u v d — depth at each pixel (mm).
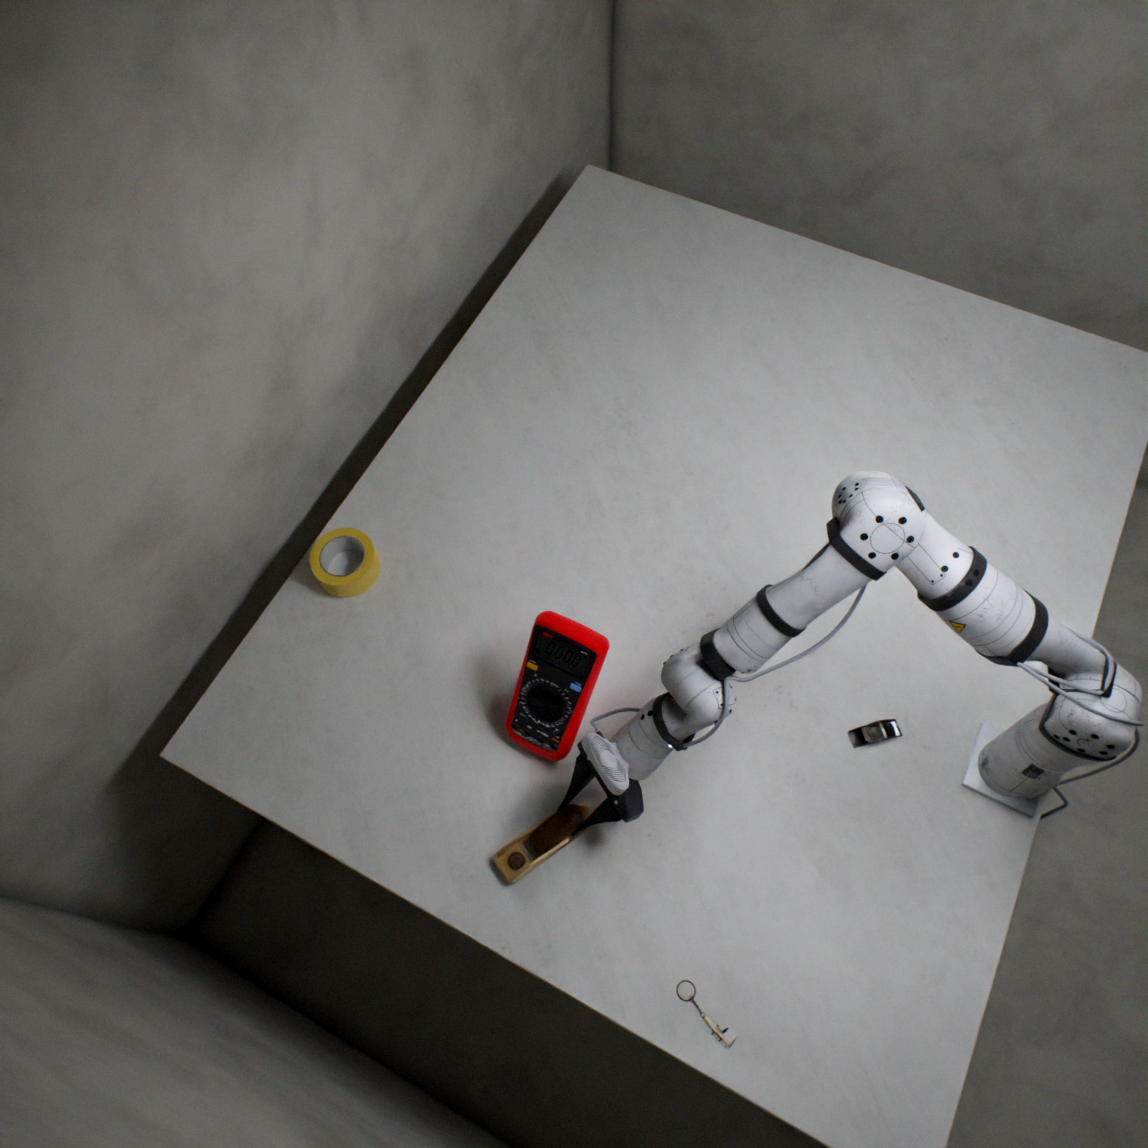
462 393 1819
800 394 1791
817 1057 1272
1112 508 1652
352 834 1432
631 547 1648
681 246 1982
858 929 1345
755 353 1841
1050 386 1780
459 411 1799
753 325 1874
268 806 1456
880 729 1476
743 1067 1269
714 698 1157
